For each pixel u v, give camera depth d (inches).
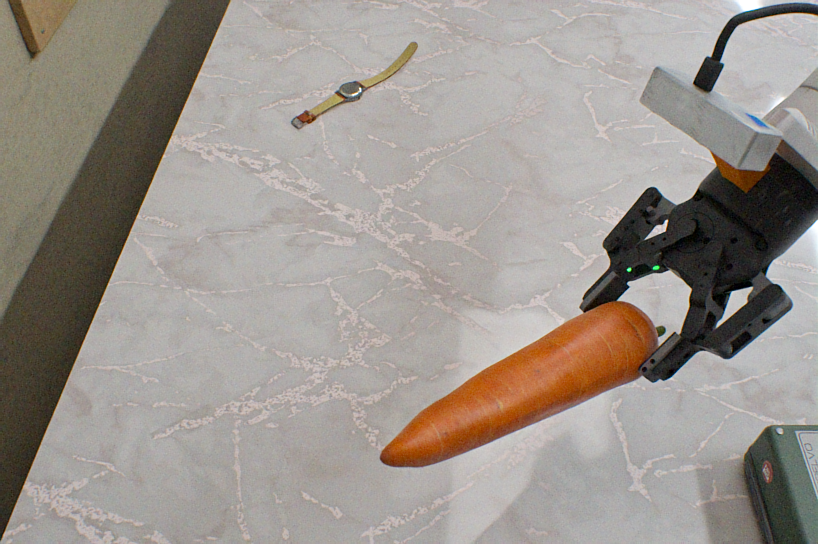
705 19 43.63
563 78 39.80
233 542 24.31
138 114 53.48
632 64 40.71
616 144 36.64
